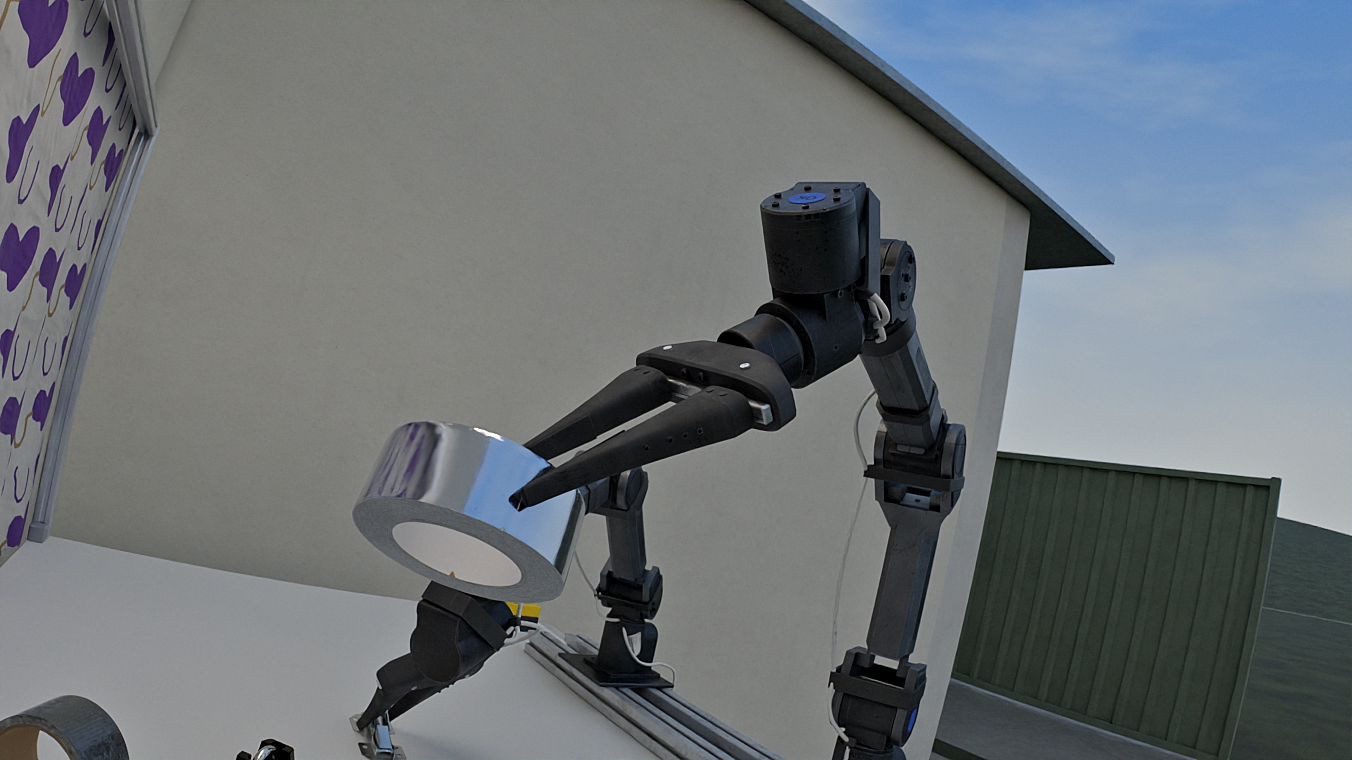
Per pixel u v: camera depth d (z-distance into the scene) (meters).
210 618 0.954
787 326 0.462
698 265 2.344
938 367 3.056
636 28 2.190
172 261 1.501
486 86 1.929
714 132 2.367
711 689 2.416
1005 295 3.352
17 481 0.886
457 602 0.640
